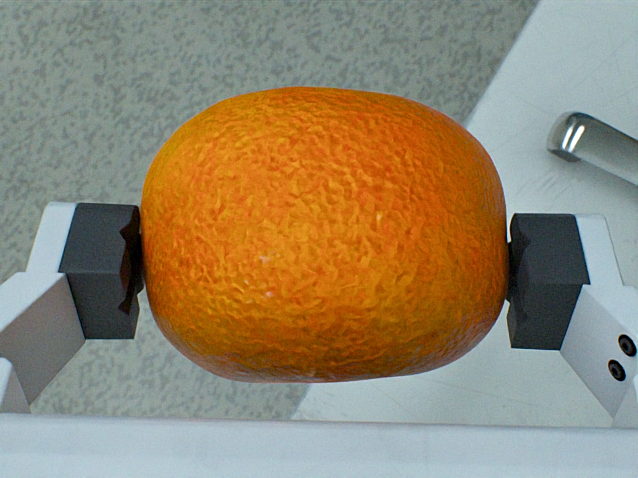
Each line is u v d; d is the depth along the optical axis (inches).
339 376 5.57
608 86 18.34
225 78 49.78
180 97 49.73
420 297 5.24
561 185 18.10
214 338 5.48
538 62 18.46
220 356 5.59
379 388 17.71
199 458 4.44
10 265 48.85
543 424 17.49
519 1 49.69
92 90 49.99
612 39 18.46
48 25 50.61
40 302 5.57
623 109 18.26
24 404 5.40
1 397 5.02
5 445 4.49
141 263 6.39
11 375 5.16
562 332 6.04
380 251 5.16
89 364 47.95
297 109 5.47
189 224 5.46
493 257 5.63
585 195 18.05
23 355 5.63
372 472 4.41
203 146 5.51
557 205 18.05
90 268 5.72
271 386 47.41
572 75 18.40
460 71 49.29
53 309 5.72
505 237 5.96
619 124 18.22
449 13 49.76
